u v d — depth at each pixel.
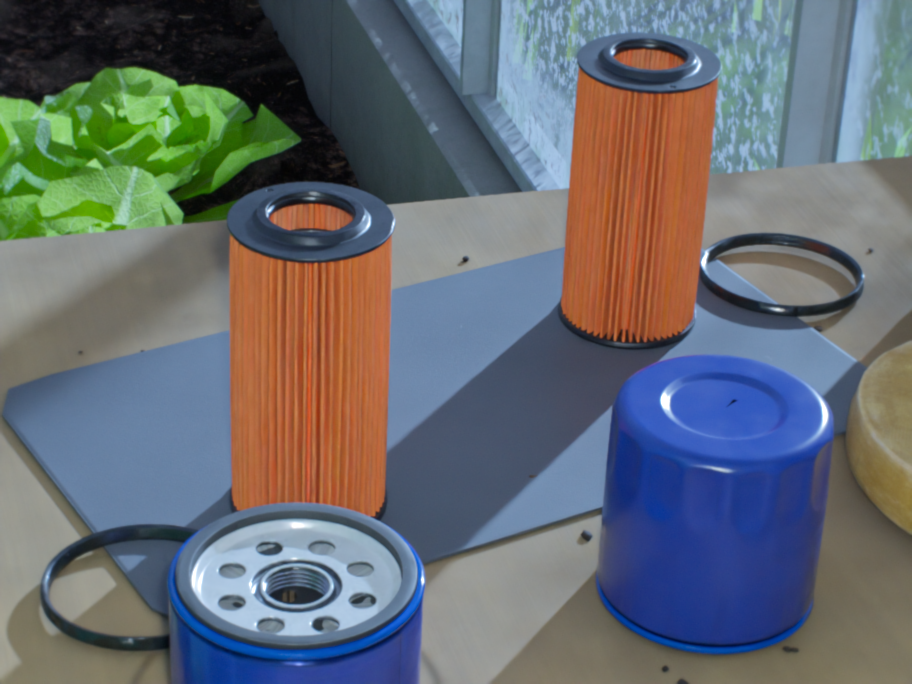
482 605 0.818
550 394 0.936
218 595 0.696
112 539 0.836
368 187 2.797
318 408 0.818
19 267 1.013
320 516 0.727
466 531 0.852
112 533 0.835
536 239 1.054
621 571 0.800
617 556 0.800
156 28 3.224
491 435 0.909
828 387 0.950
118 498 0.862
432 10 2.729
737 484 0.762
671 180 0.935
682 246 0.955
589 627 0.809
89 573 0.825
